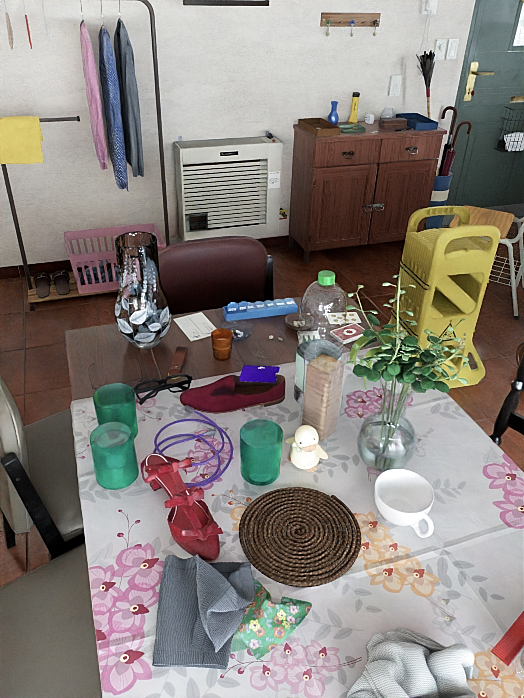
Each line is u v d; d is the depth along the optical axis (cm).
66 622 122.1
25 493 128.4
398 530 108.7
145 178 344.7
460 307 245.4
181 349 151.4
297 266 374.0
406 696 78.7
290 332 165.5
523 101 406.0
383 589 98.4
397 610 95.2
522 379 150.9
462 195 426.8
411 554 104.3
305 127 344.2
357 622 93.3
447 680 82.1
